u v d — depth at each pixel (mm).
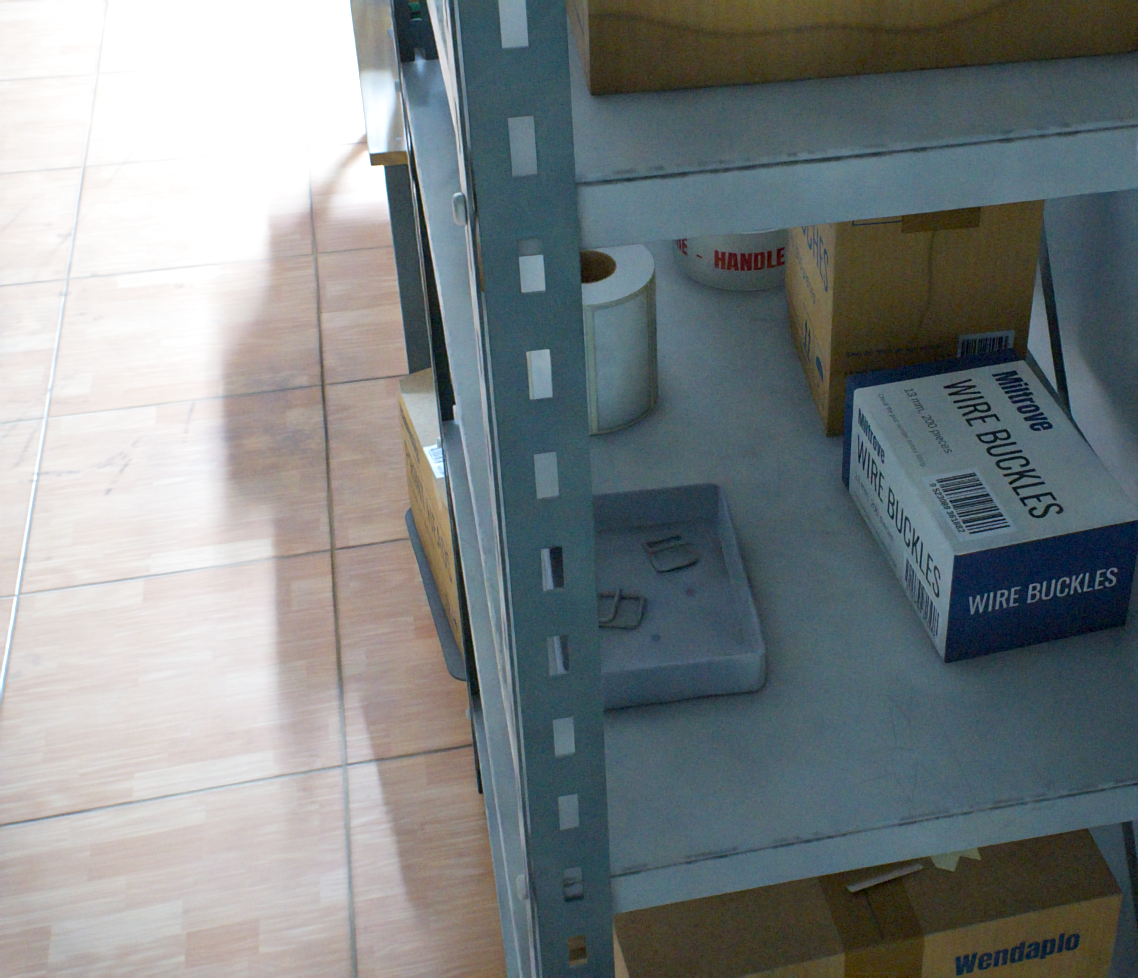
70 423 2688
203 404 2730
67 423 2688
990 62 722
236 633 2319
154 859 2023
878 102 696
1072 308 1236
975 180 685
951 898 1059
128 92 3594
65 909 1969
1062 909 1058
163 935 1940
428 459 2222
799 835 880
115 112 3521
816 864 893
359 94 3603
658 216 662
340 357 2836
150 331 2892
